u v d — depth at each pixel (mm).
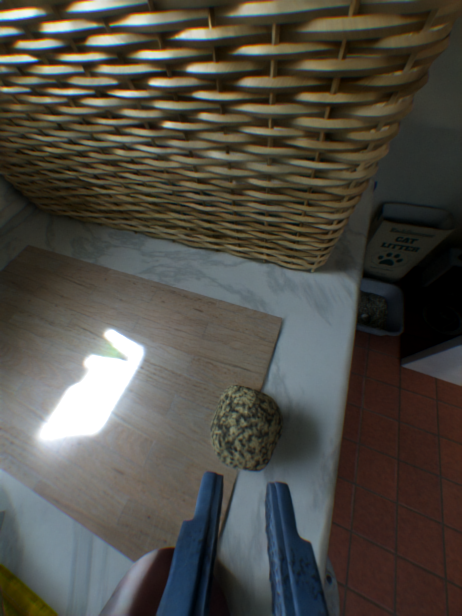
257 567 154
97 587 157
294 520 91
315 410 197
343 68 109
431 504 807
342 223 199
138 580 129
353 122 127
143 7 118
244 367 219
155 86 146
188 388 215
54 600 156
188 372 222
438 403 956
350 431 938
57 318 271
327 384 206
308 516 164
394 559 751
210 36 115
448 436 897
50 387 229
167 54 129
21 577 164
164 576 129
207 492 98
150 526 168
